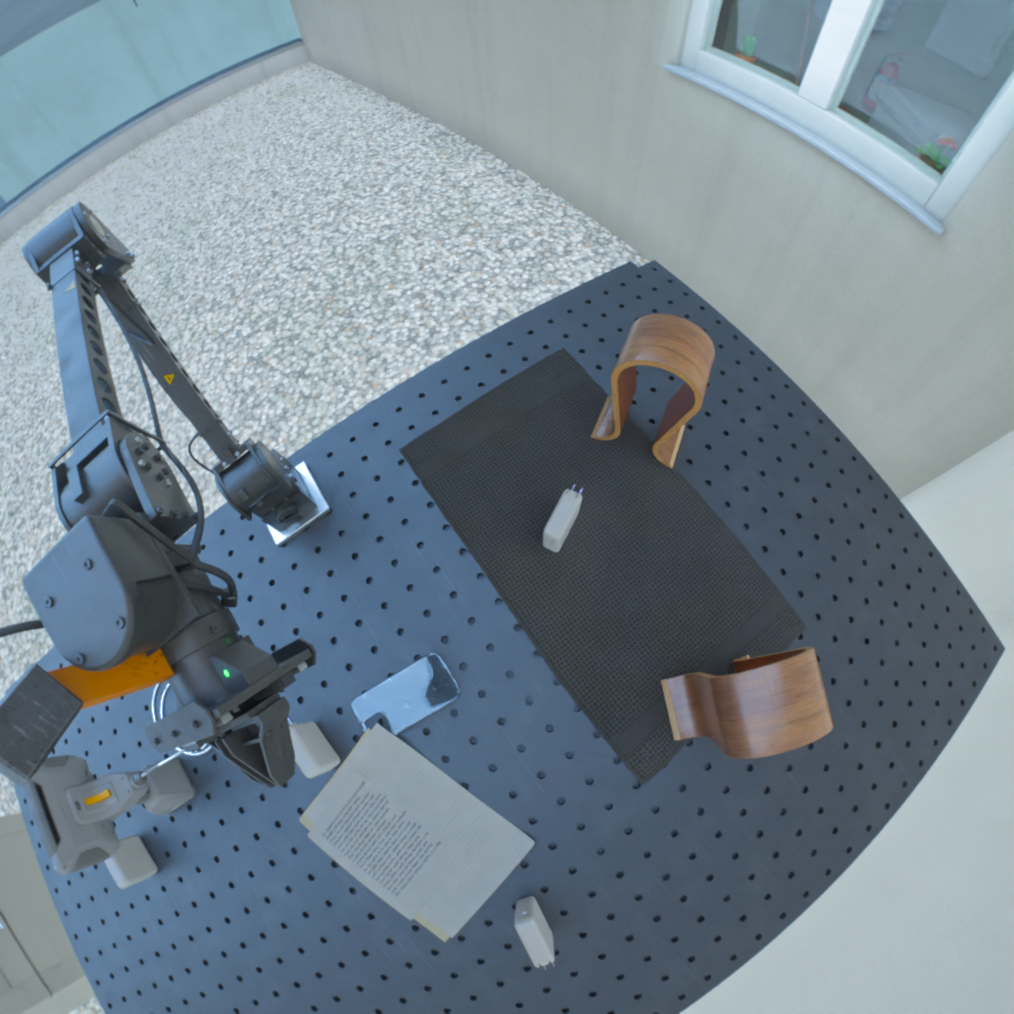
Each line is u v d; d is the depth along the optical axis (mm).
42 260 308
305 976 494
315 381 1852
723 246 1598
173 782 571
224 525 763
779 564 701
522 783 607
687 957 495
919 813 713
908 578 677
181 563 243
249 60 3336
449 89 2286
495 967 505
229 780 609
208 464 1740
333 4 2476
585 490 755
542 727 635
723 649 658
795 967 590
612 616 684
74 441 229
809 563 698
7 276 2661
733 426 791
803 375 1651
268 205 2421
